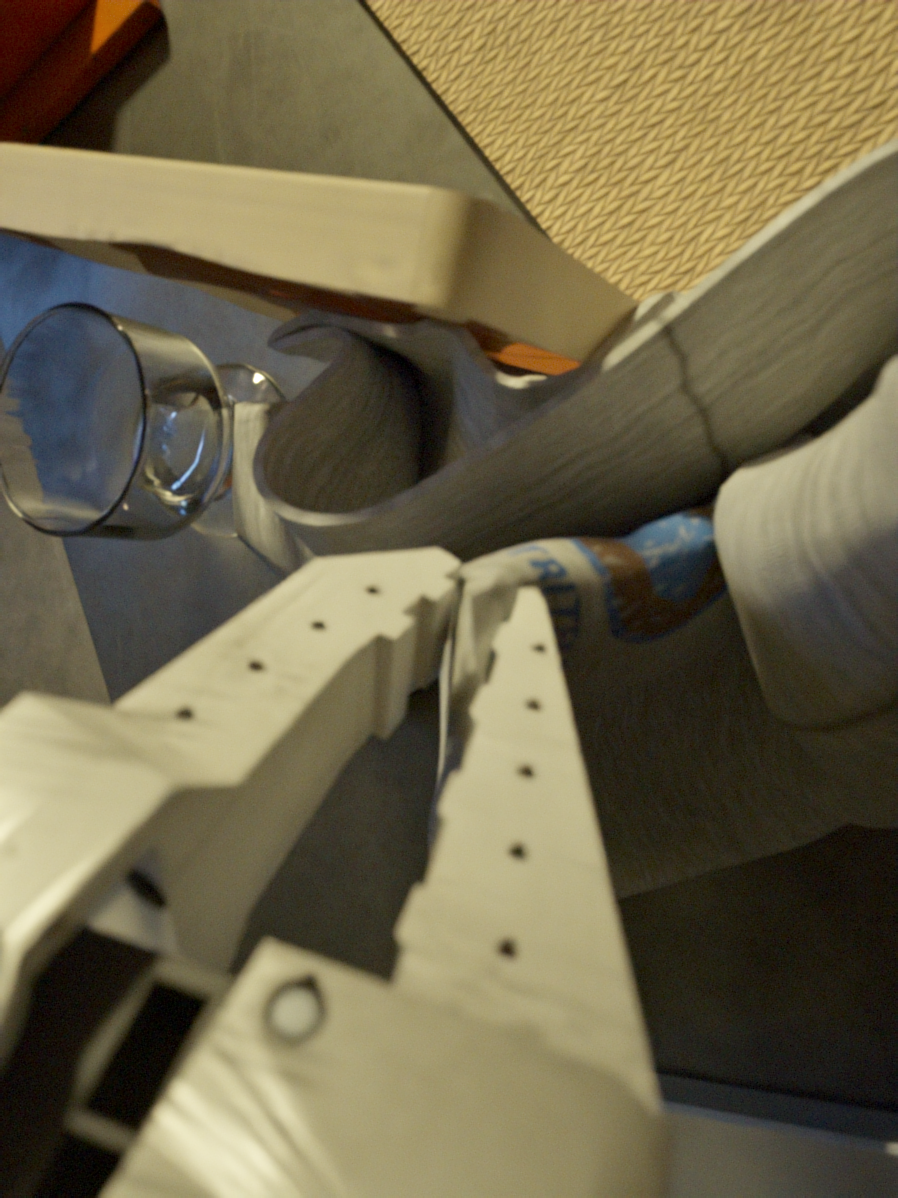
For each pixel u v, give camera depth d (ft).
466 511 0.503
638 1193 0.195
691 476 0.539
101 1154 0.202
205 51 0.976
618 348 0.456
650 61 0.726
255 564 0.954
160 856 0.243
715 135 0.702
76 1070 0.204
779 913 0.700
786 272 0.456
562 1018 0.231
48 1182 0.195
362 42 0.876
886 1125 0.643
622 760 0.717
